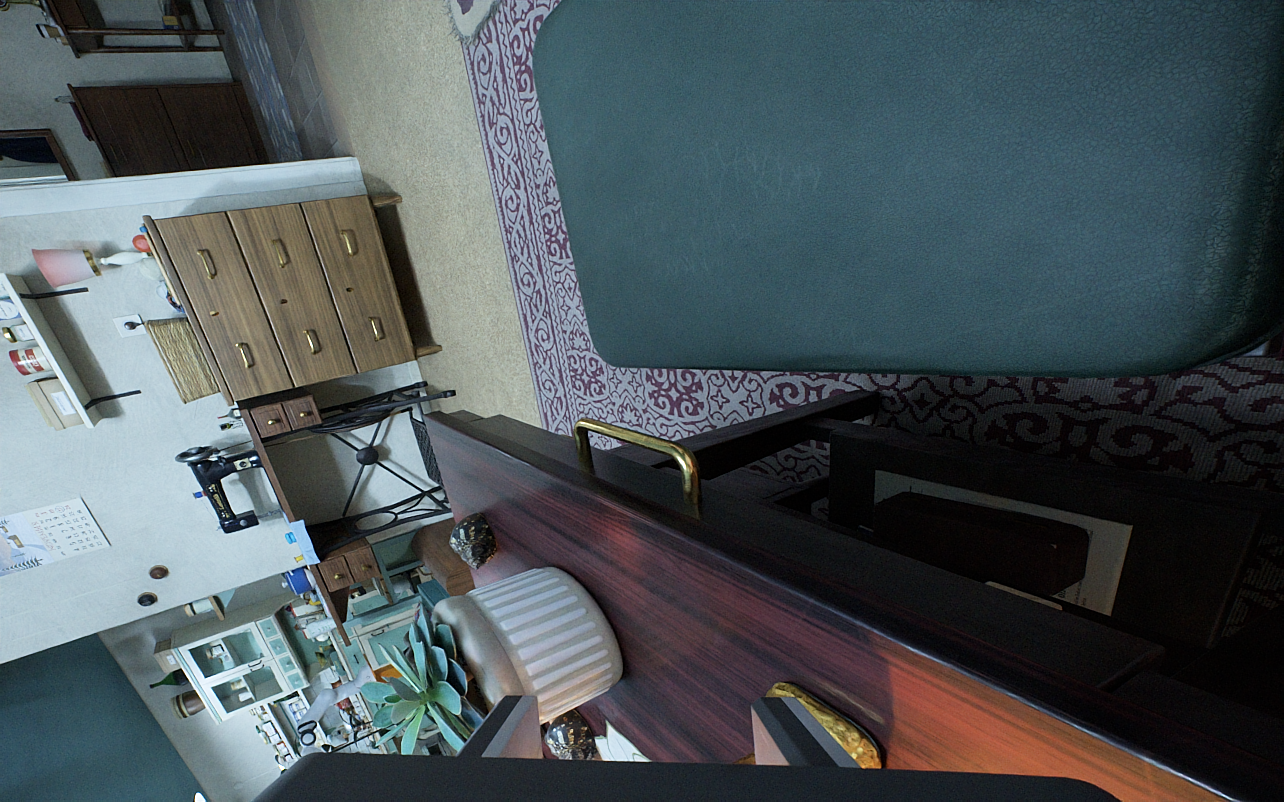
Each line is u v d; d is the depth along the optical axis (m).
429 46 1.519
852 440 0.685
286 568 2.759
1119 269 0.254
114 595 2.474
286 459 2.602
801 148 0.344
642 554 0.332
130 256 2.023
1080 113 0.246
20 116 3.514
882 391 0.812
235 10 3.080
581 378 1.494
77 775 3.438
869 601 0.221
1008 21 0.253
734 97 0.368
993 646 0.191
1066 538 0.502
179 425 2.377
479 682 0.372
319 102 2.482
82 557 2.377
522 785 0.070
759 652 0.272
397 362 2.236
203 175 2.140
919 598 0.227
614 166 0.484
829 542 0.274
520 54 1.204
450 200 1.759
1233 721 0.162
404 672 0.408
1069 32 0.240
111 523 2.383
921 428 0.785
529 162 1.323
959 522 0.557
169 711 5.037
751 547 0.271
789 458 1.003
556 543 0.437
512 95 1.281
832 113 0.322
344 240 2.023
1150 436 0.592
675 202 0.442
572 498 0.383
